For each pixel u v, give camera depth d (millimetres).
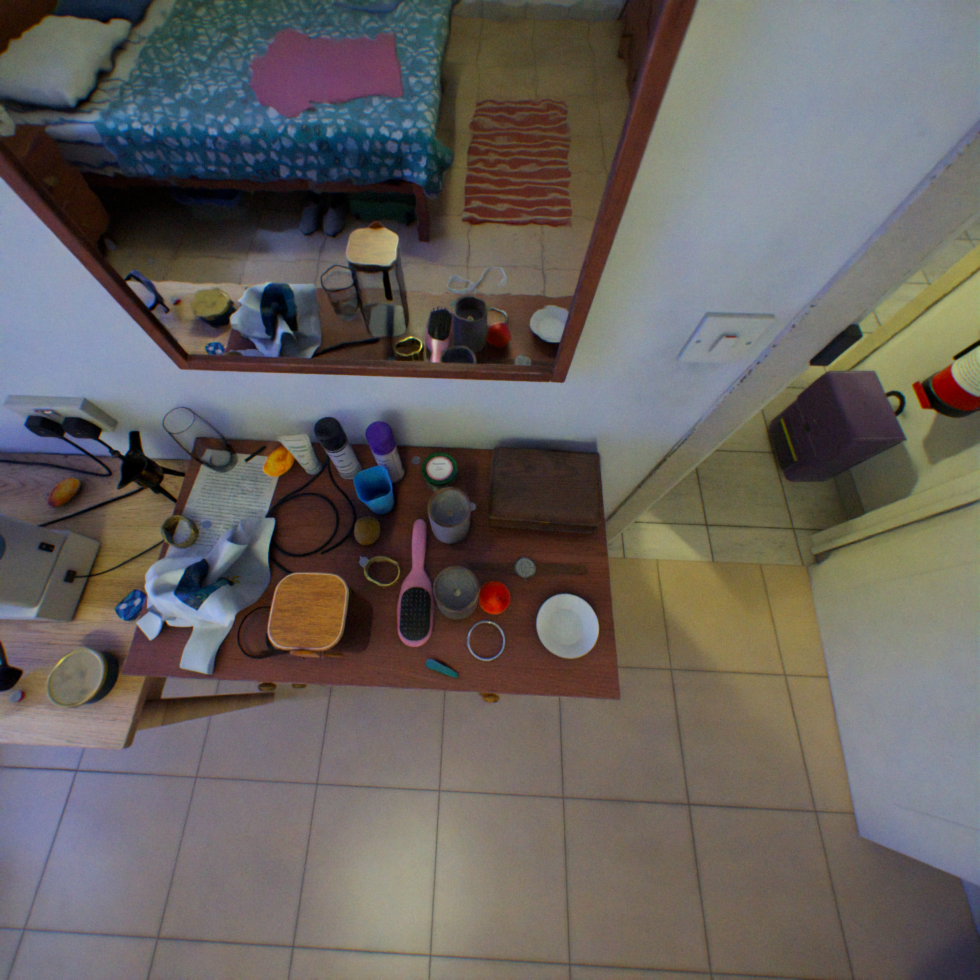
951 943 1254
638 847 1344
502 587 755
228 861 1335
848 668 1446
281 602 597
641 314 567
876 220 440
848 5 303
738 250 477
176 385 762
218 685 1527
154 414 856
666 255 487
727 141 382
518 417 807
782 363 623
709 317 555
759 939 1259
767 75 340
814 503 1782
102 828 1368
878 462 1638
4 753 1449
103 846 1350
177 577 726
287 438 786
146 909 1291
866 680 1372
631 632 1589
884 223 438
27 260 532
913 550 1272
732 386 685
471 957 1247
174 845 1351
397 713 1490
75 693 797
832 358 598
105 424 859
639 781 1410
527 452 816
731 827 1362
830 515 1761
